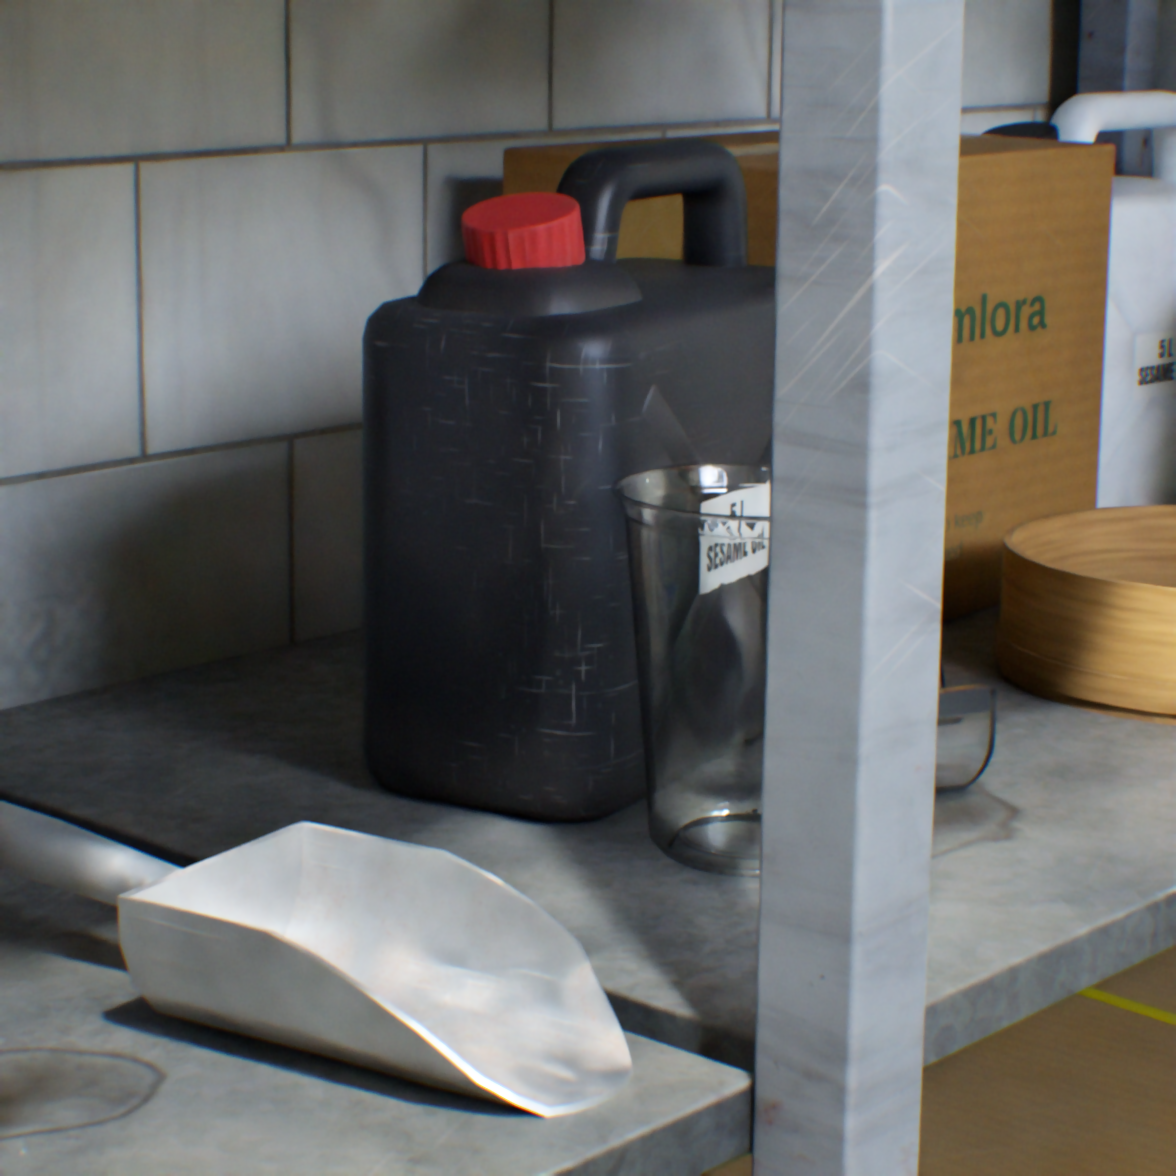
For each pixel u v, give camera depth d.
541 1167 0.841
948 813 1.193
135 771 1.240
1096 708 1.356
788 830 0.880
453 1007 0.955
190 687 1.382
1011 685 1.405
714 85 1.712
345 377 1.519
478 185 1.573
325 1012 0.890
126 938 0.926
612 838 1.155
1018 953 1.027
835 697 0.859
